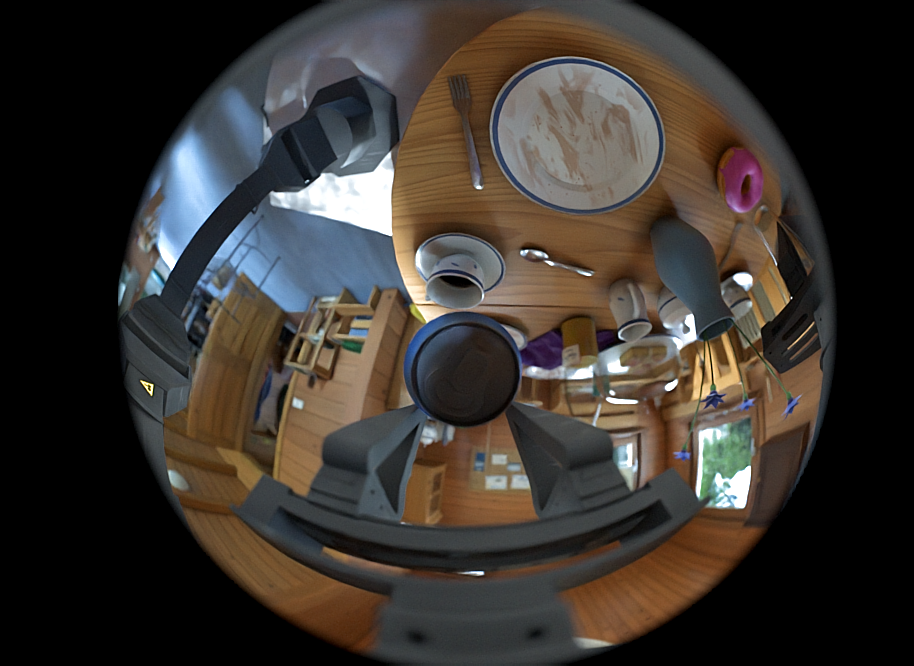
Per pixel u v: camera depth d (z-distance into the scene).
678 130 0.105
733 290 0.240
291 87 0.119
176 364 0.051
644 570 0.613
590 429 0.071
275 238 1.150
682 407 1.574
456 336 0.106
